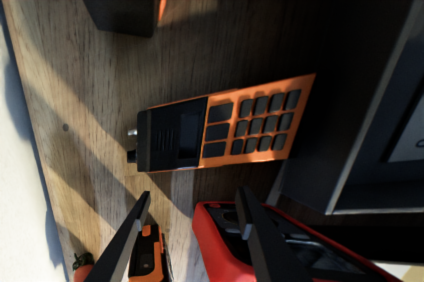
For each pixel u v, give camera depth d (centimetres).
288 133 13.8
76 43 19.1
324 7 12.8
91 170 24.7
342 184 12.3
